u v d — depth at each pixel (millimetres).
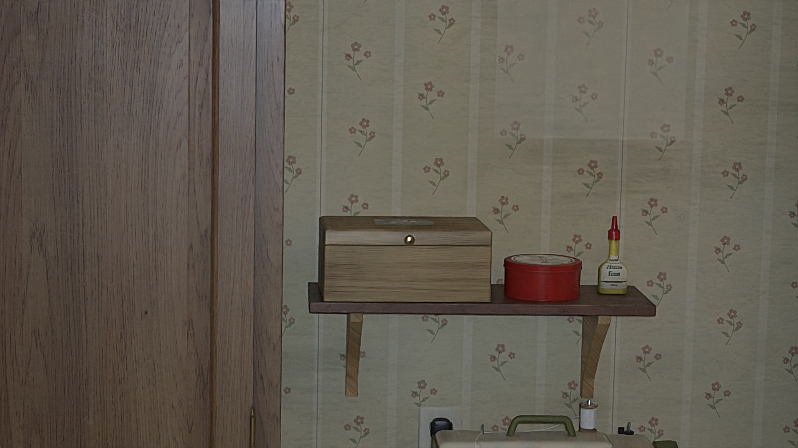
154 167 2700
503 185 3261
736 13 3246
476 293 3095
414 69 3223
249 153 2704
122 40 2672
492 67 3232
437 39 3219
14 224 2698
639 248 3292
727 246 3302
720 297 3314
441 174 3251
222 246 2720
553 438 3031
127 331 2730
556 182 3266
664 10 3237
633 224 3286
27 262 2707
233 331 2739
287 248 3252
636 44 3242
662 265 3299
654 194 3281
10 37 2661
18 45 2663
